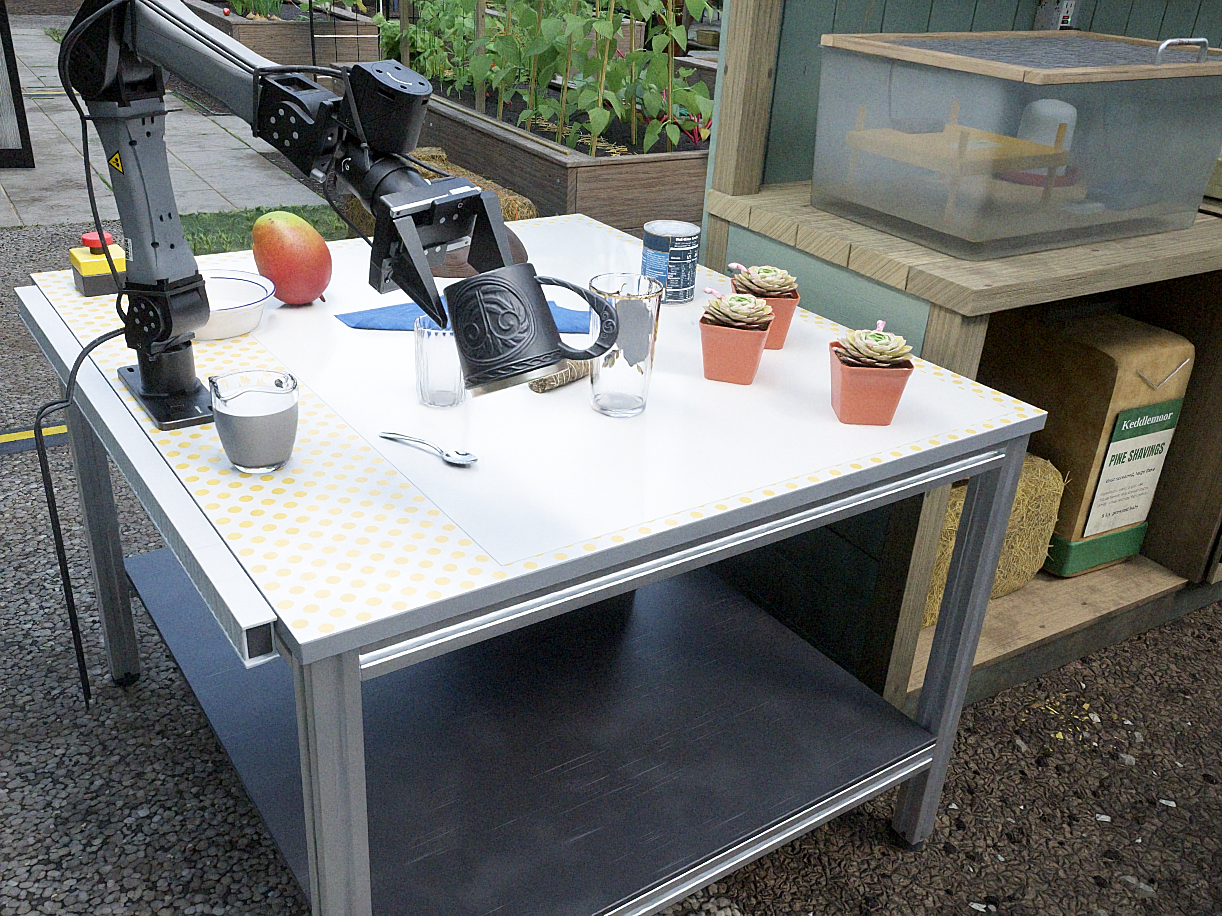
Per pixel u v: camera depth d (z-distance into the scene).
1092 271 1.655
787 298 1.580
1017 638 2.111
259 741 1.565
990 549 1.533
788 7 1.930
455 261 1.806
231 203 5.056
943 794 1.884
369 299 1.691
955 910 1.667
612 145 4.330
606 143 4.345
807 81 2.016
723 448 1.291
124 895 1.609
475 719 1.630
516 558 1.051
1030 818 1.847
